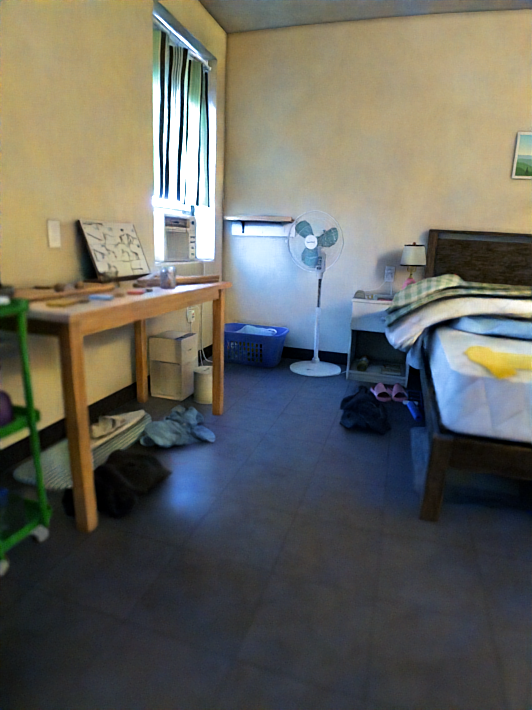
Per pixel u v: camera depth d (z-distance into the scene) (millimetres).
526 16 2580
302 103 3139
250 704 865
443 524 1494
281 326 3607
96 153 2024
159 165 2655
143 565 1252
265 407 2536
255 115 3264
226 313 3734
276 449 2020
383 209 3144
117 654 964
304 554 1329
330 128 3122
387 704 871
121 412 2376
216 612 1099
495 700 875
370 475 1814
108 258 2061
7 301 1154
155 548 1327
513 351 1643
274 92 3180
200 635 1028
